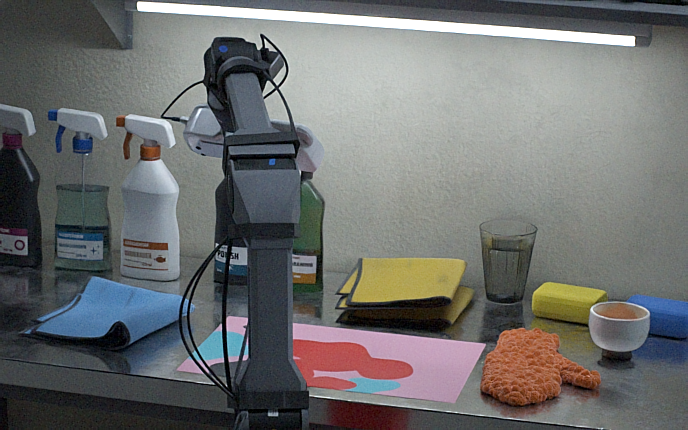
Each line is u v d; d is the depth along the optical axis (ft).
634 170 9.469
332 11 8.991
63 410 10.661
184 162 10.080
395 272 9.486
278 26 9.752
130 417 10.561
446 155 9.701
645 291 9.616
